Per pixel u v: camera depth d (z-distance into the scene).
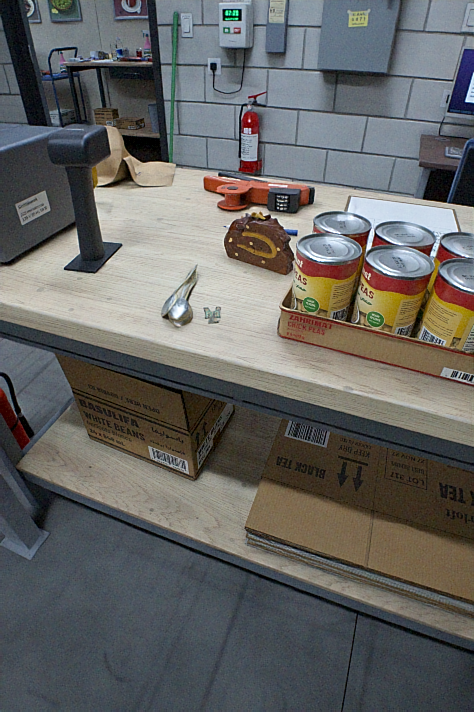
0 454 1.099
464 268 0.430
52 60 4.810
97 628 1.029
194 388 0.672
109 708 0.901
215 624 1.041
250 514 0.909
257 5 2.069
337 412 0.550
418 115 2.127
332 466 1.006
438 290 0.421
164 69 2.433
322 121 2.314
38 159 0.647
